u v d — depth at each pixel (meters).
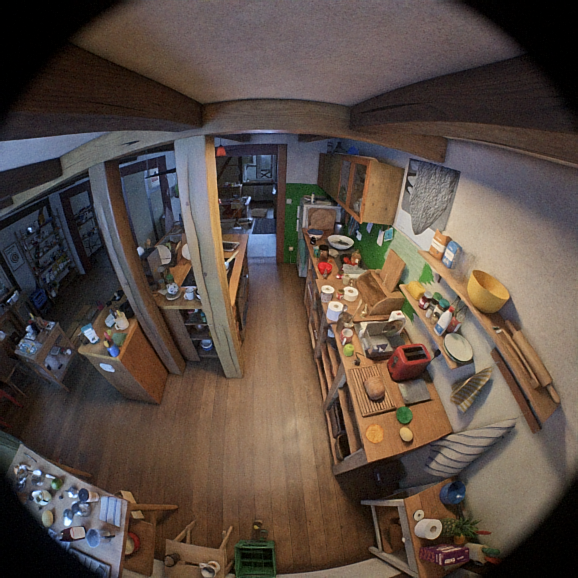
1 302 1.384
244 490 1.272
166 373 2.098
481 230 0.790
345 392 1.481
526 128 0.117
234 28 0.168
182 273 2.197
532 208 0.440
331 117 0.828
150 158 2.614
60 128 0.158
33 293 2.228
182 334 2.035
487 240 0.758
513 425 0.455
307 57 0.309
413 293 1.283
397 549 0.630
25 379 1.348
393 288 1.631
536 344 0.459
